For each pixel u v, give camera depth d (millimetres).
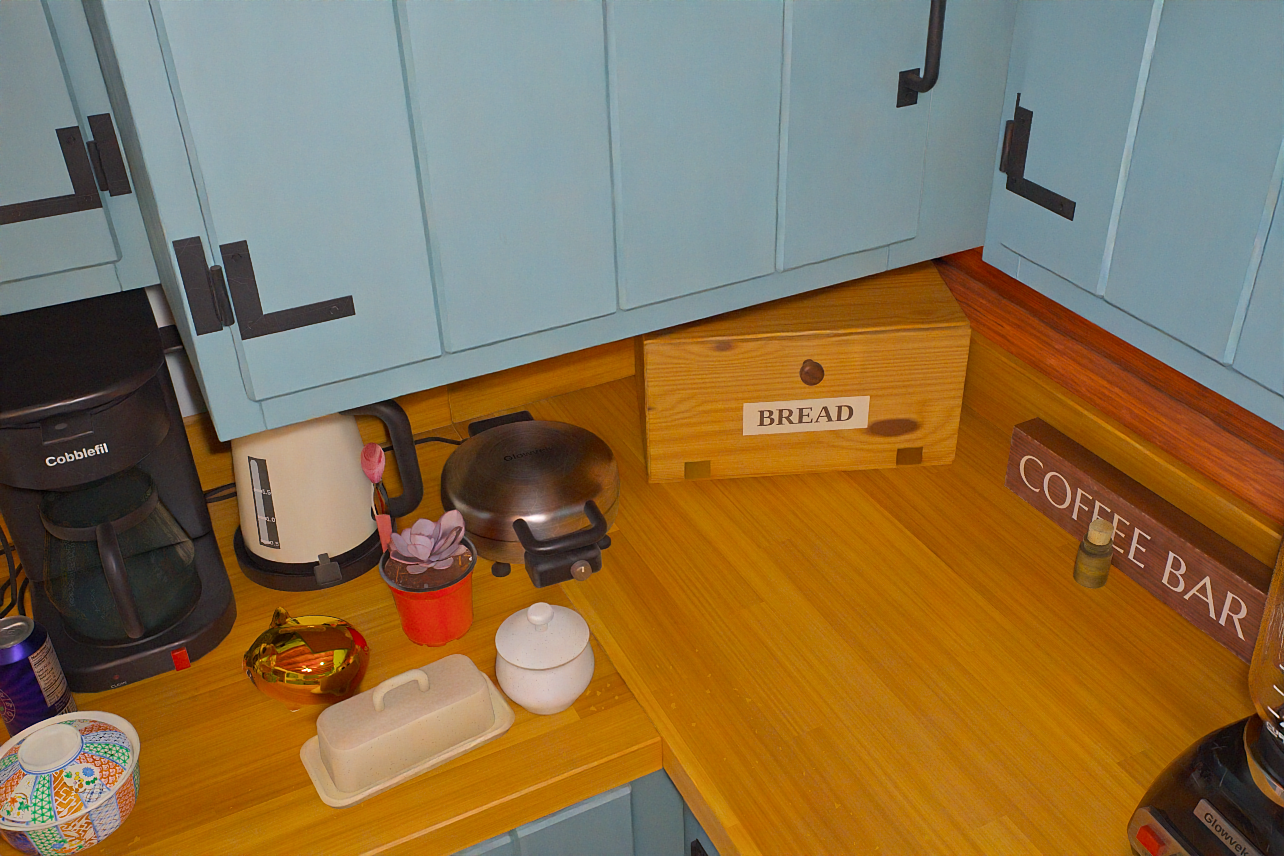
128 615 1161
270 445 1278
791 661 1241
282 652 1161
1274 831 906
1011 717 1171
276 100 747
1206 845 952
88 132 997
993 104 1029
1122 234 895
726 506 1464
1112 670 1220
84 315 1201
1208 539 1250
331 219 798
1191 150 822
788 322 1428
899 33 927
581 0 803
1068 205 934
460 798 1106
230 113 739
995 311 1596
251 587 1362
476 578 1364
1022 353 1553
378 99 775
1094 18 867
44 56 940
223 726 1188
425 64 777
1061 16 894
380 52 761
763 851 1049
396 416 1301
